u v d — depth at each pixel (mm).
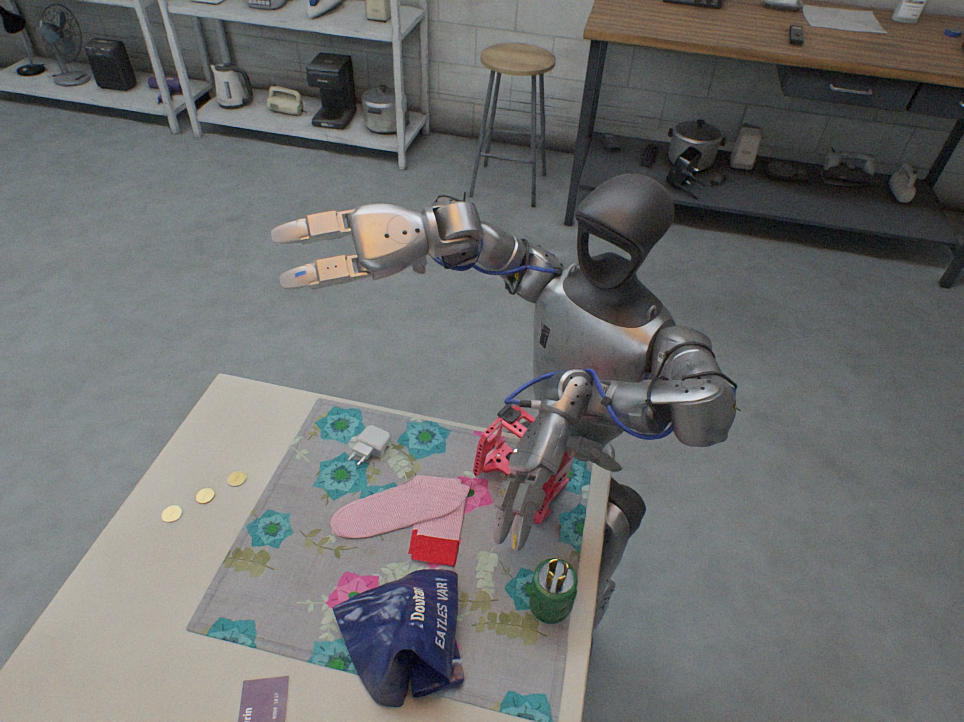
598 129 3619
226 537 958
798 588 1922
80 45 3764
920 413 2440
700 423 778
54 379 2359
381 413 1136
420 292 2801
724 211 3378
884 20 2812
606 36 2569
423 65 3550
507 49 3054
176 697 804
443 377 2455
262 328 2598
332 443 1086
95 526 1957
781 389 2494
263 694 810
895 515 2117
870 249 3194
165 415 2266
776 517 2091
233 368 2438
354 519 981
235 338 2551
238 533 964
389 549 956
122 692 805
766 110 3361
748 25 2683
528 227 3190
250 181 3369
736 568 1958
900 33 2701
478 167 3580
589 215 881
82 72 3863
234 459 1056
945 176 3383
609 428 1101
